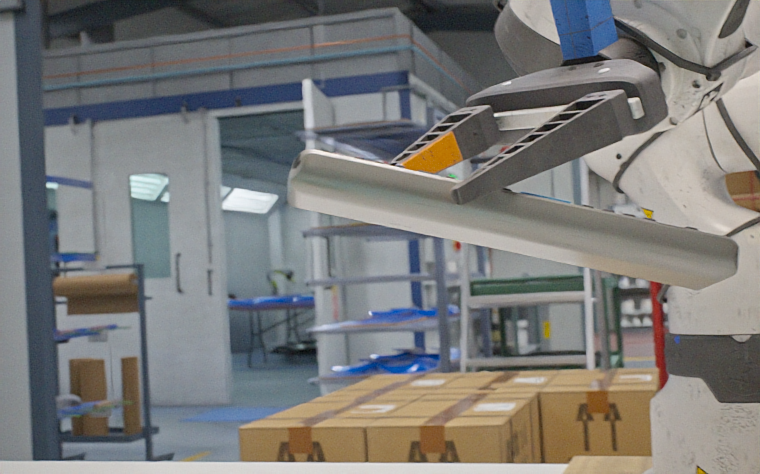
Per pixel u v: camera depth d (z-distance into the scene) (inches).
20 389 129.87
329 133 176.72
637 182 33.55
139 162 321.31
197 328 314.26
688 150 32.56
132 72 322.88
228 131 373.65
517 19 28.08
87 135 326.62
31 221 130.01
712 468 31.45
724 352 31.39
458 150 22.05
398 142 192.95
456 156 22.02
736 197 130.48
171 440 246.07
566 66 22.65
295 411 89.43
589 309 135.69
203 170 315.25
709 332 31.84
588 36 22.00
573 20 22.16
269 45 310.48
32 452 129.00
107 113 324.60
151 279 319.70
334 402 94.29
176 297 316.49
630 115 19.91
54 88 328.29
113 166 323.76
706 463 31.62
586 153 19.46
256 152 442.85
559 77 21.79
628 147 33.44
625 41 22.46
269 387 360.49
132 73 322.87
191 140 316.65
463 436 76.13
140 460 219.34
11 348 130.41
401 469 42.53
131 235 321.55
